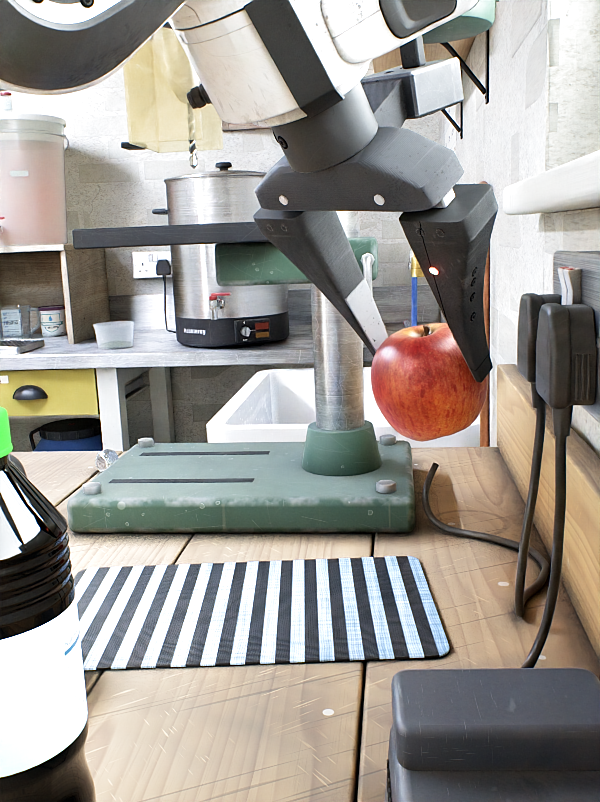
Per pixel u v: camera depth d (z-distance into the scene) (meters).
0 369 2.329
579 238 0.650
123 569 0.668
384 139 0.399
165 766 0.419
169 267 2.763
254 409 1.689
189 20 0.350
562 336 0.427
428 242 0.403
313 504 0.727
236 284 0.772
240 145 2.722
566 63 0.777
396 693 0.354
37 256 2.825
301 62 0.349
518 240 0.977
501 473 0.894
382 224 2.723
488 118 1.263
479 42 1.373
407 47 0.435
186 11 0.347
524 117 0.917
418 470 0.918
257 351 2.240
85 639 0.553
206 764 0.420
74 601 0.314
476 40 1.421
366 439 0.795
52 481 0.932
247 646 0.534
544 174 0.608
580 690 0.349
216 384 2.892
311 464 0.801
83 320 2.611
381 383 0.488
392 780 0.337
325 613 0.576
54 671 0.299
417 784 0.321
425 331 0.498
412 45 0.432
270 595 0.609
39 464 1.007
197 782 0.406
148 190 2.784
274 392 1.915
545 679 0.358
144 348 2.367
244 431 1.350
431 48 1.494
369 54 0.357
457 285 0.417
